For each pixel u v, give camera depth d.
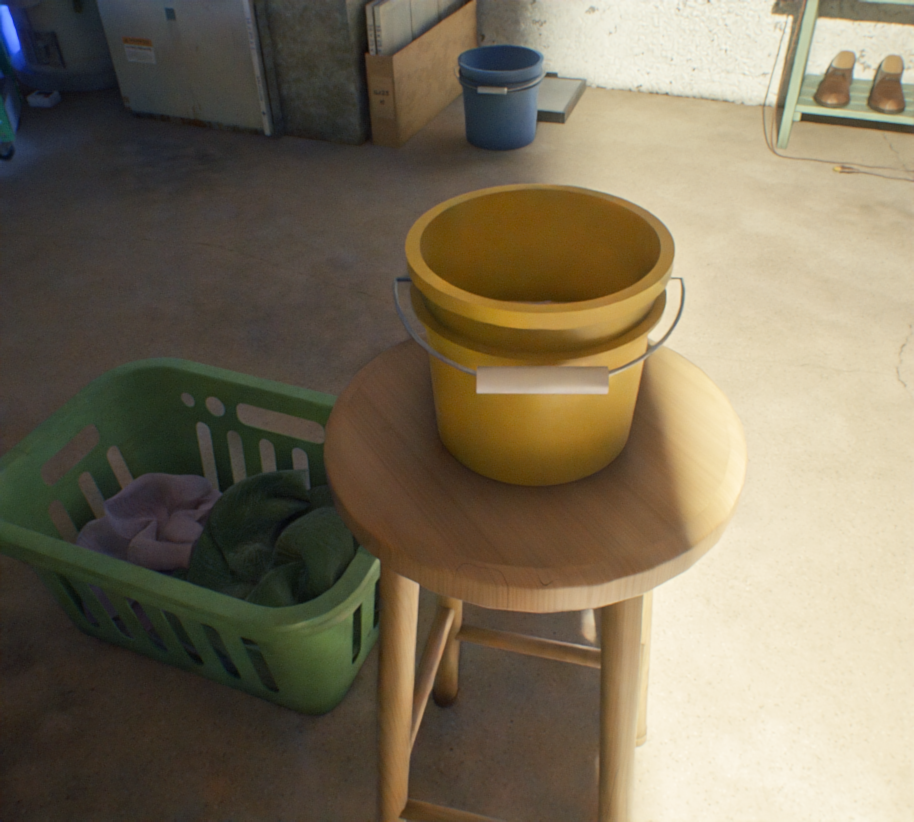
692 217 2.286
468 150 2.654
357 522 0.625
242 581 1.260
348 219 2.323
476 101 2.566
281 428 1.666
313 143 2.724
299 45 2.568
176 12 2.610
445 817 0.902
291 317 1.963
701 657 1.252
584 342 0.556
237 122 2.767
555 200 0.662
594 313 0.532
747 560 1.389
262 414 1.700
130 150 2.715
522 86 2.525
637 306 0.547
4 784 1.130
